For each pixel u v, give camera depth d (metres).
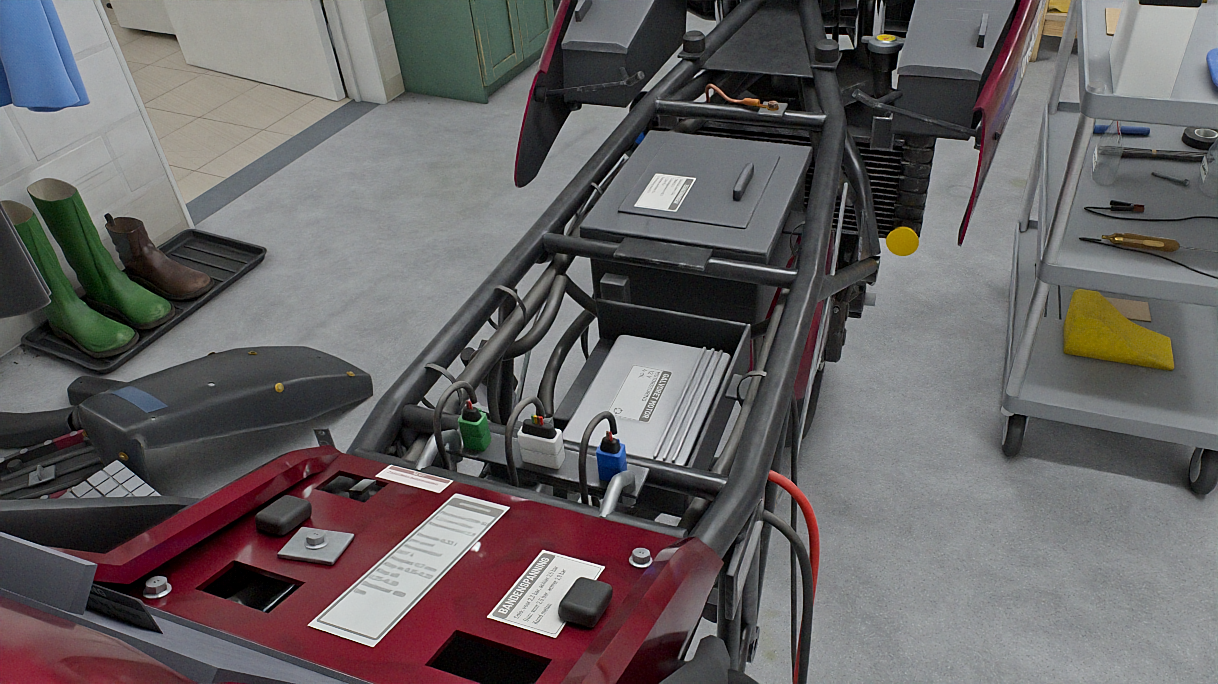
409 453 0.707
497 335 0.840
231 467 1.997
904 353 2.134
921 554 1.689
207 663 0.252
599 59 1.173
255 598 0.529
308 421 2.097
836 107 1.028
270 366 1.997
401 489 0.603
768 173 0.963
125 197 2.591
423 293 2.468
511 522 0.573
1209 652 1.497
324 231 2.763
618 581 0.520
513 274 0.867
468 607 0.490
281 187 3.006
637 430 0.770
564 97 1.215
